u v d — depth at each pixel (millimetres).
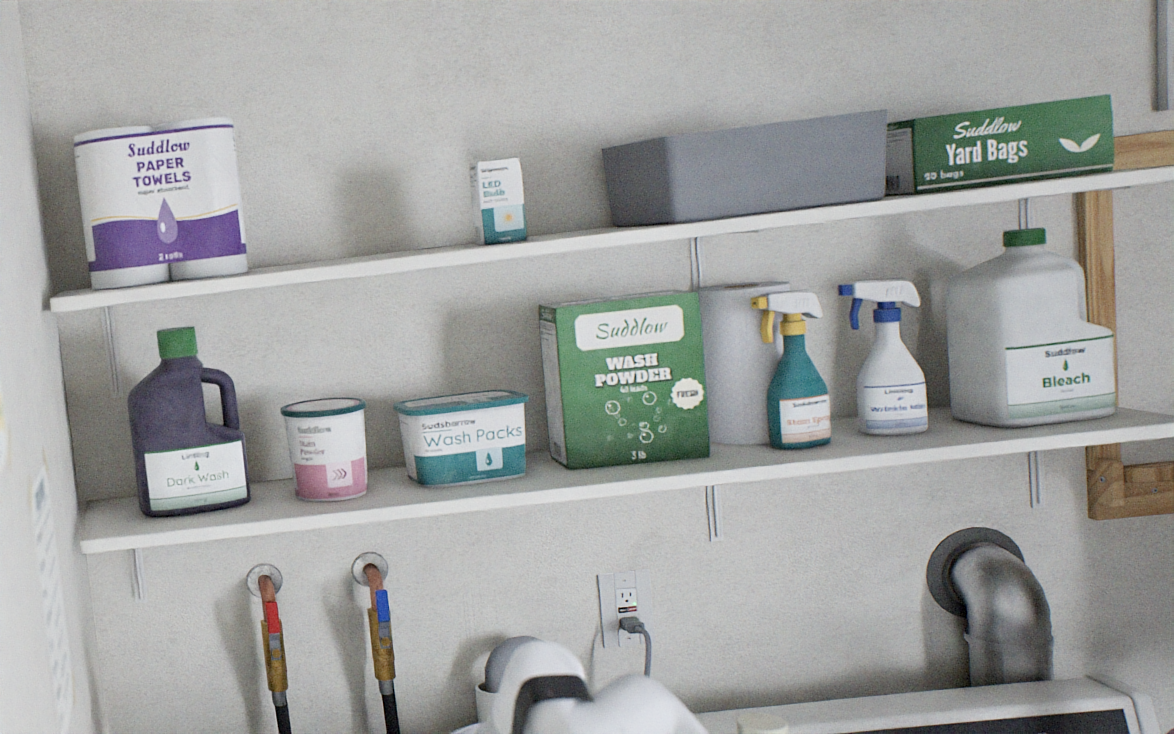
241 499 1739
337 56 1832
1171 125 1822
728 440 1775
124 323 1883
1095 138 1630
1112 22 1807
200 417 1712
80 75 1843
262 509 1708
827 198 1610
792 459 1637
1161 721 1922
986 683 1840
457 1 1820
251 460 1903
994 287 1656
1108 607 1904
